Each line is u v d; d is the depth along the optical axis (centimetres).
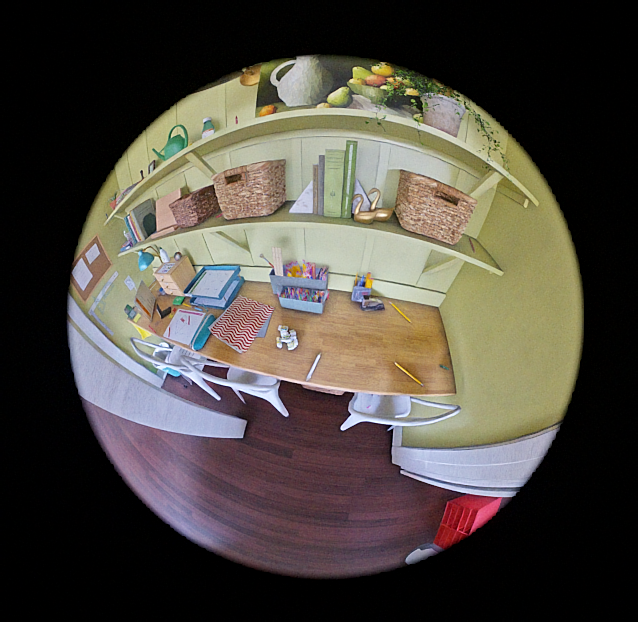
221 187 37.9
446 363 68.2
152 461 62.9
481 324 51.4
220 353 69.3
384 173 45.4
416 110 18.8
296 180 52.5
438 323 82.8
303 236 73.3
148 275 97.6
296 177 51.5
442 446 54.0
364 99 20.1
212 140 22.8
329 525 61.5
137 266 82.1
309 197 46.7
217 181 35.9
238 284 92.9
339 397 129.9
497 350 40.0
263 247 81.3
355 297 88.2
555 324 14.8
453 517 41.1
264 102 21.4
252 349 71.7
